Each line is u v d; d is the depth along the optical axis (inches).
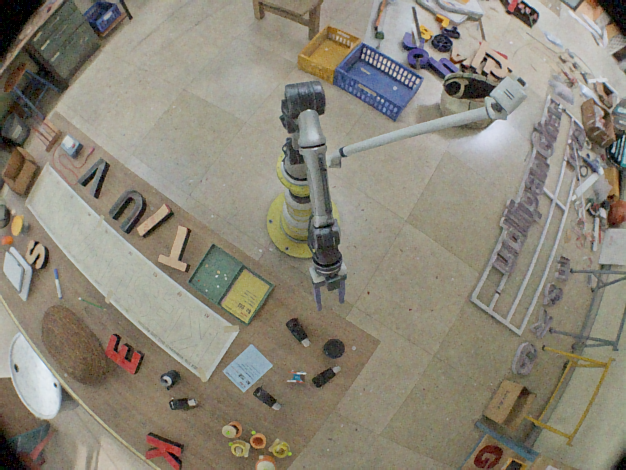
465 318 77.55
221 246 46.33
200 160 80.84
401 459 71.39
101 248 45.21
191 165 80.55
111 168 47.43
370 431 72.49
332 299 77.08
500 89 23.74
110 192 46.82
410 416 73.36
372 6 91.95
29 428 56.03
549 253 81.22
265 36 87.85
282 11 81.77
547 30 97.93
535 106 89.03
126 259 45.18
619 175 87.84
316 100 24.22
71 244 45.01
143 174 79.74
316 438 71.76
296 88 24.16
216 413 42.65
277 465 41.73
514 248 78.28
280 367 44.18
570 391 68.46
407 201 81.33
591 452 45.61
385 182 81.81
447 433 72.78
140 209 45.03
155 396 42.46
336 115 84.12
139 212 45.04
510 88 23.21
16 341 44.53
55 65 71.48
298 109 24.48
